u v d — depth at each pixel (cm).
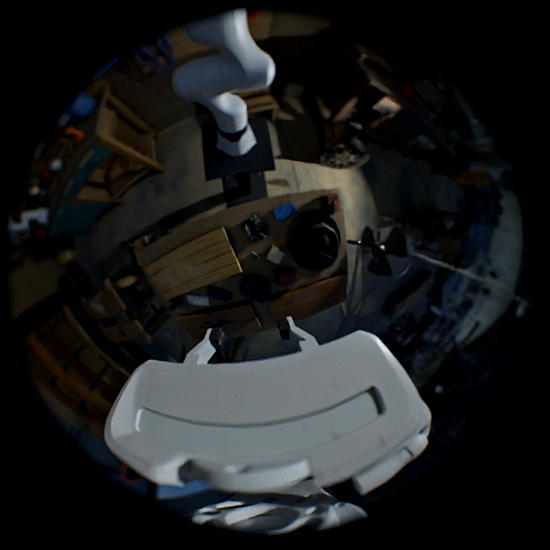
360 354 5.3
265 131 35.3
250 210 51.2
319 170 105.3
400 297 193.0
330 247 49.1
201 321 65.8
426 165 96.1
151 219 97.6
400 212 136.0
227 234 53.7
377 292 194.9
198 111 55.1
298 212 54.3
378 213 132.7
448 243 55.5
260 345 194.6
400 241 41.2
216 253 52.6
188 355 7.4
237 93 38.6
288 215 53.3
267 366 6.0
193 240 52.0
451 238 50.4
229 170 41.3
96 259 88.3
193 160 83.8
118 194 64.1
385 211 132.6
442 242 63.1
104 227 80.0
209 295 62.5
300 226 56.7
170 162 78.3
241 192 98.6
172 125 57.5
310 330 197.3
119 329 63.5
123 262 105.7
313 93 47.7
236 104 15.4
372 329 254.5
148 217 95.8
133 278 76.3
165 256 48.6
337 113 48.8
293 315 73.1
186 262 51.7
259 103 51.4
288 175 105.3
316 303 72.2
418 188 119.5
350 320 209.8
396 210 133.8
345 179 111.2
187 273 53.7
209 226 50.9
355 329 229.7
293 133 84.9
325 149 76.7
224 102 13.4
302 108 69.1
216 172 40.7
